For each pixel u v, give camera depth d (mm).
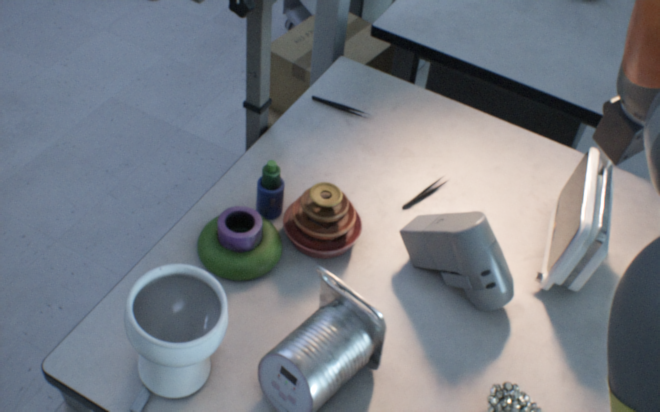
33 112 2615
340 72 1571
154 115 2659
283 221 1229
